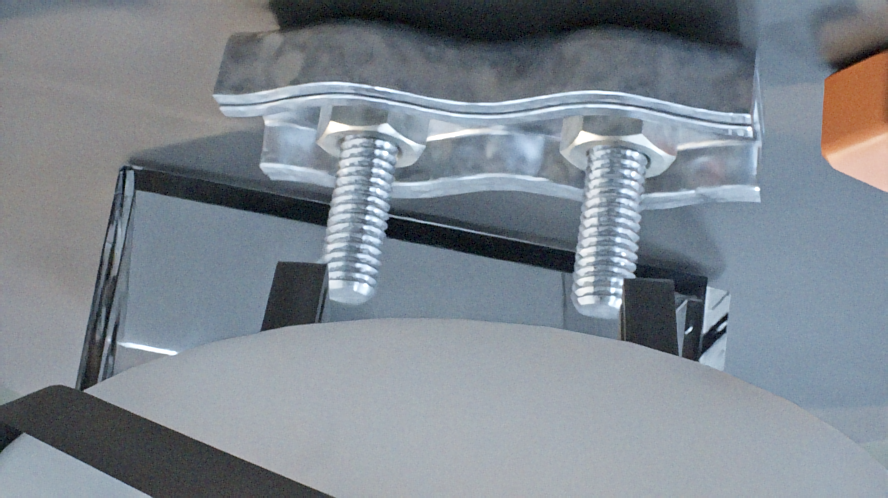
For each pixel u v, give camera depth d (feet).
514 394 0.371
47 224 0.862
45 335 1.034
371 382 0.374
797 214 0.734
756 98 0.587
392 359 0.383
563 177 0.634
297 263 0.502
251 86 0.601
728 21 0.596
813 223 0.740
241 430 0.366
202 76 0.688
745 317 0.853
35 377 1.122
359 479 0.348
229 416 0.371
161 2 0.636
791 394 0.952
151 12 0.644
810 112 0.648
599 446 0.360
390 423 0.362
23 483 0.383
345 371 0.379
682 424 0.373
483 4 0.608
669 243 0.781
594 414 0.369
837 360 0.893
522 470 0.351
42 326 1.018
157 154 0.764
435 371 0.378
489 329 0.398
